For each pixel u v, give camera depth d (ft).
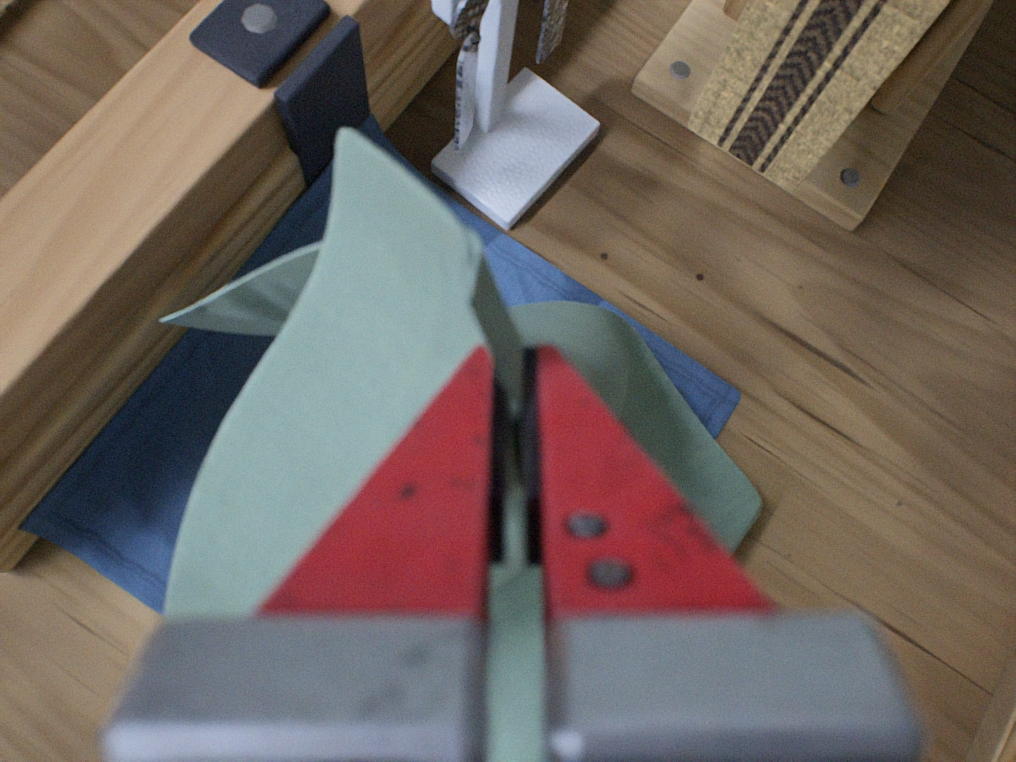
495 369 0.335
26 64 1.181
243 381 1.086
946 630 1.098
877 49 0.831
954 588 1.114
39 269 0.841
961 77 1.344
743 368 1.168
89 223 0.860
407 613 0.218
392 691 0.181
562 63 1.273
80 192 0.868
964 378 1.200
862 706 0.178
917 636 1.092
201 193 0.903
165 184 0.880
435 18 1.120
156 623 1.001
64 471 0.962
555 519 0.257
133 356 0.946
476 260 0.344
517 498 0.384
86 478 0.993
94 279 0.844
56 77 1.180
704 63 1.245
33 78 1.176
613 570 0.231
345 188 0.458
